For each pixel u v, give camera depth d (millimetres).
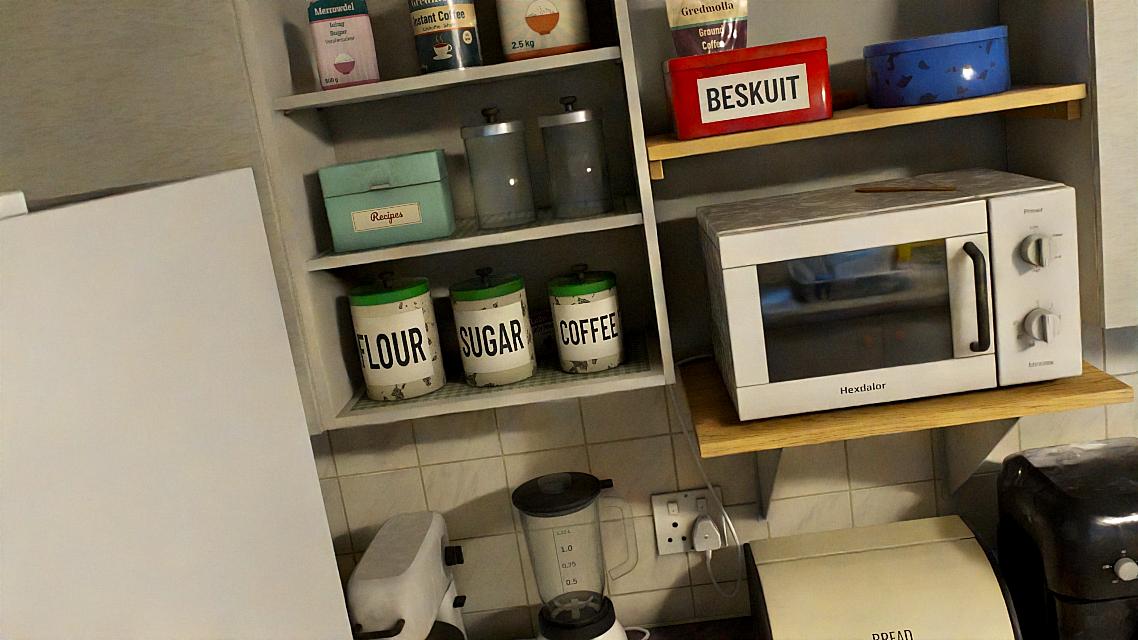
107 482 701
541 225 1445
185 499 812
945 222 1300
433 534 1630
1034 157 1563
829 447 1794
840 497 1814
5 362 606
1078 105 1381
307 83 1582
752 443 1342
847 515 1821
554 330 1547
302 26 1596
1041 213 1295
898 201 1373
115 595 691
